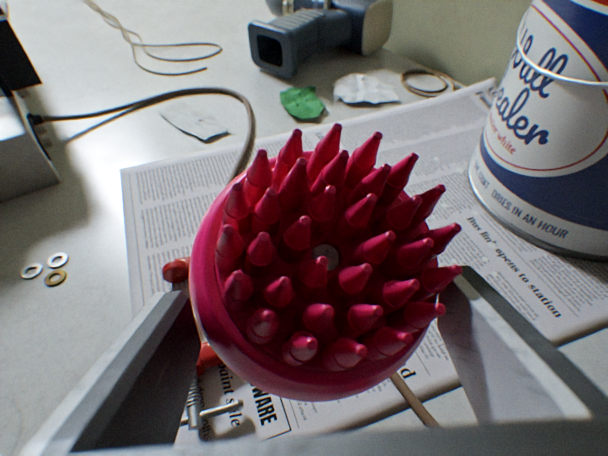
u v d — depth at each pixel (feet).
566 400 0.183
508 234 1.039
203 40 1.876
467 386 0.300
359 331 0.291
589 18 0.712
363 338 0.313
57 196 1.153
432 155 1.268
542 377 0.198
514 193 0.987
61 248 1.021
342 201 0.364
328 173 0.318
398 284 0.287
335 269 0.342
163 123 1.406
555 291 0.920
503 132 0.973
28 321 0.881
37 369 0.807
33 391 0.778
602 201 0.858
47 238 1.044
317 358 0.316
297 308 0.326
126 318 0.883
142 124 1.403
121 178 1.205
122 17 2.068
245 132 1.366
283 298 0.276
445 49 1.660
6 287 0.942
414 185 1.172
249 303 0.310
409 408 0.749
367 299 0.334
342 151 0.296
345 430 0.723
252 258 0.292
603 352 0.822
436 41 1.676
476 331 0.271
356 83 1.559
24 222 1.084
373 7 1.593
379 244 0.290
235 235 0.270
